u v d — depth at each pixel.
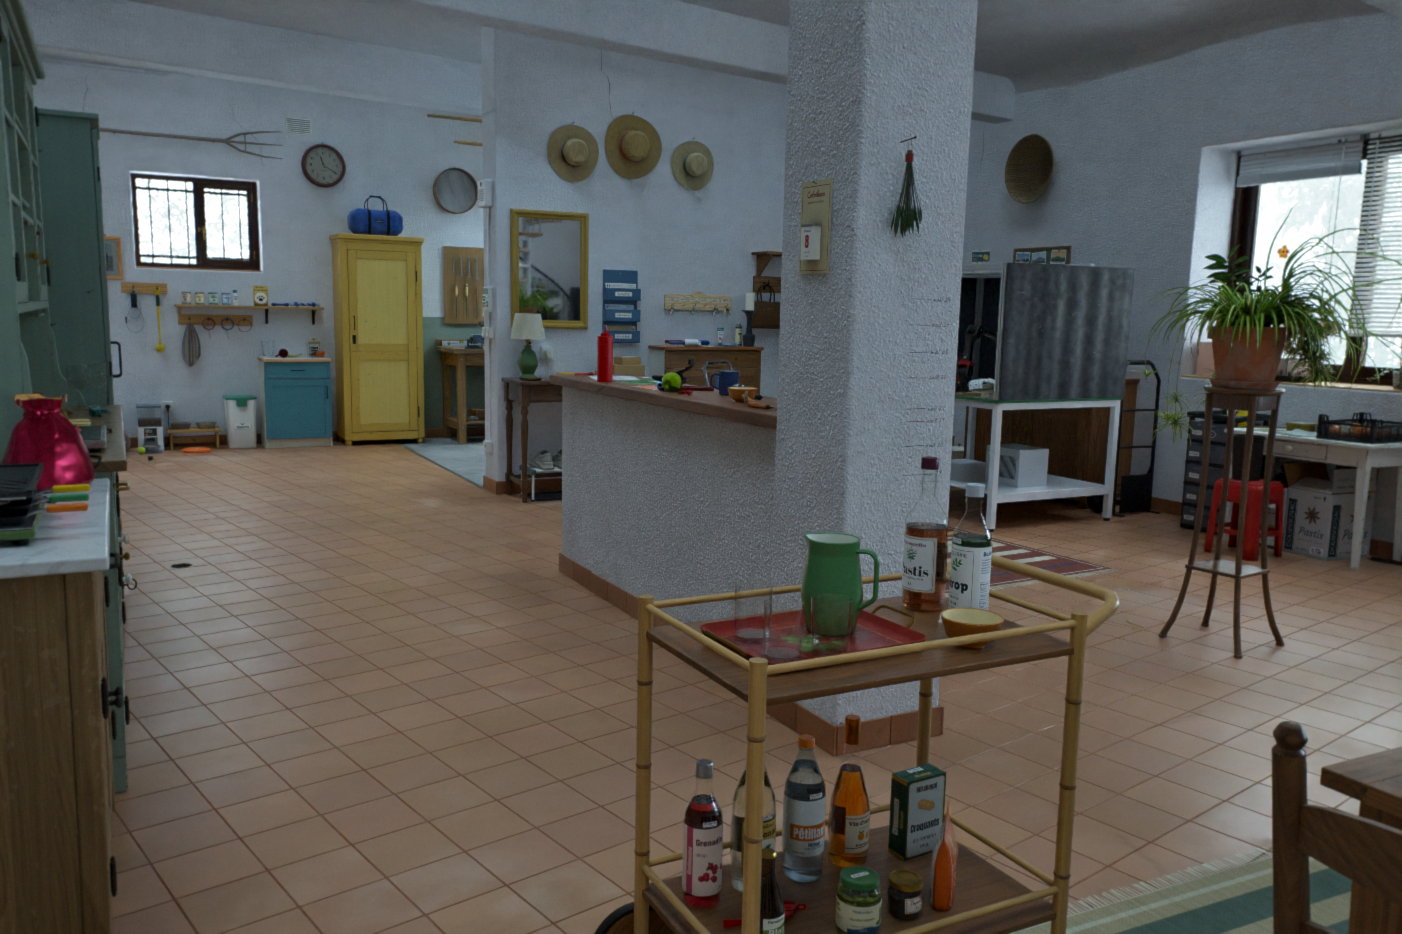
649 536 4.561
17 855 2.000
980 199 9.018
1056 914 2.028
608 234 7.833
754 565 3.803
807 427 3.358
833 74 3.153
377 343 10.094
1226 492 4.602
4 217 2.704
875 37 3.036
